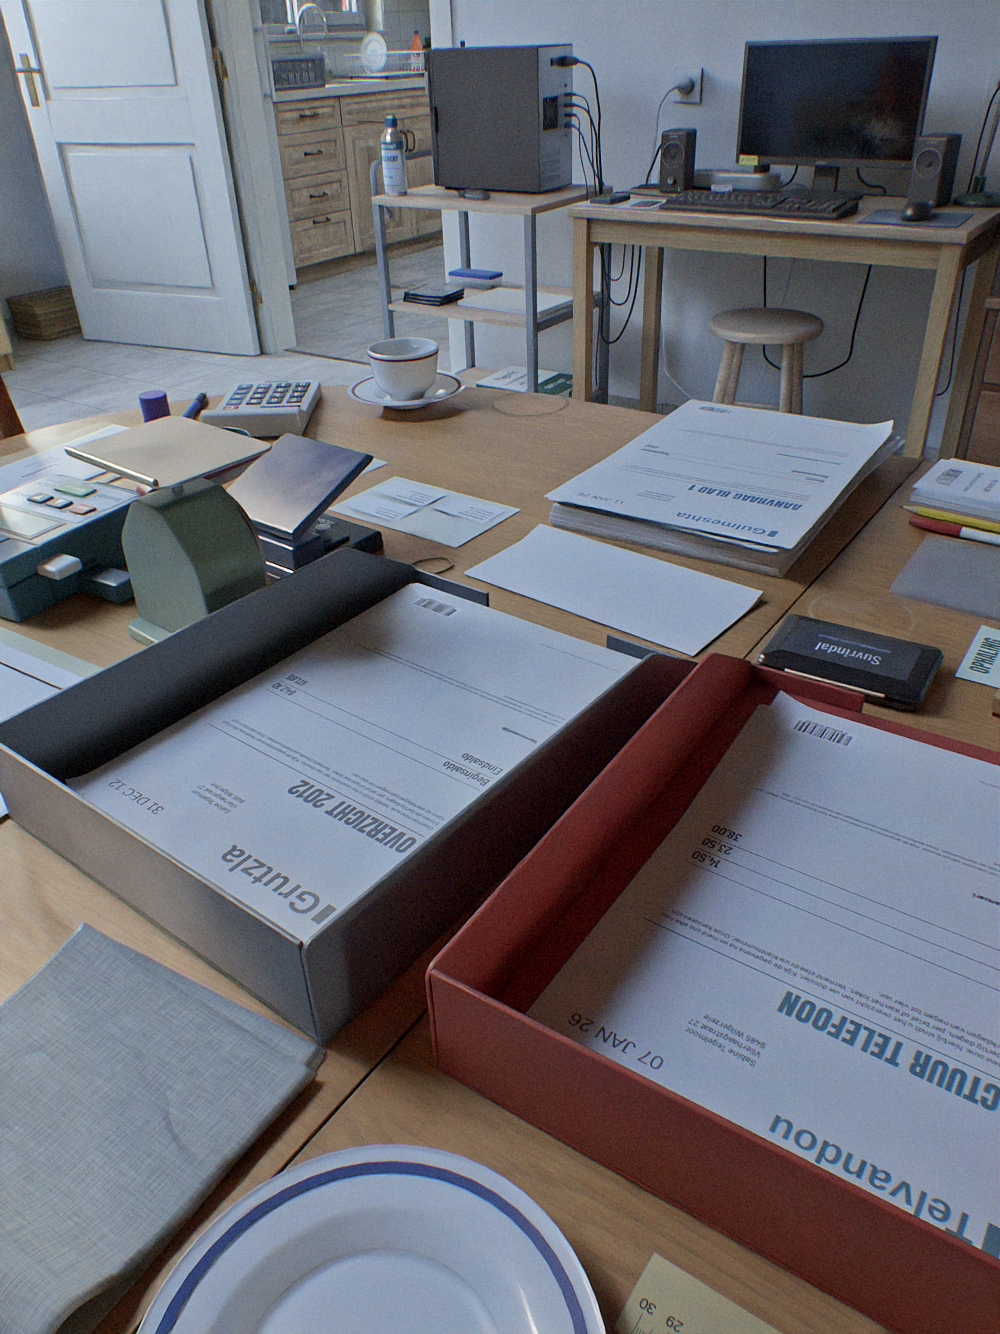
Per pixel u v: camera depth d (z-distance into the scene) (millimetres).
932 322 2245
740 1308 341
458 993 388
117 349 4413
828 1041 422
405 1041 439
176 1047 435
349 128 5289
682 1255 359
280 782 565
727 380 2689
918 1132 387
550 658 664
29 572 762
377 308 4883
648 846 531
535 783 517
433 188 3073
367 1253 358
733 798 555
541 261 3331
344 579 728
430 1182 370
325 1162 377
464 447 1057
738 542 783
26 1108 414
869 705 639
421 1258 356
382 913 442
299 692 641
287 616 694
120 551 830
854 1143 384
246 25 3715
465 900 497
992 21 2364
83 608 787
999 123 2446
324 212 5311
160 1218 372
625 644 685
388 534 882
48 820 532
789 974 453
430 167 5873
